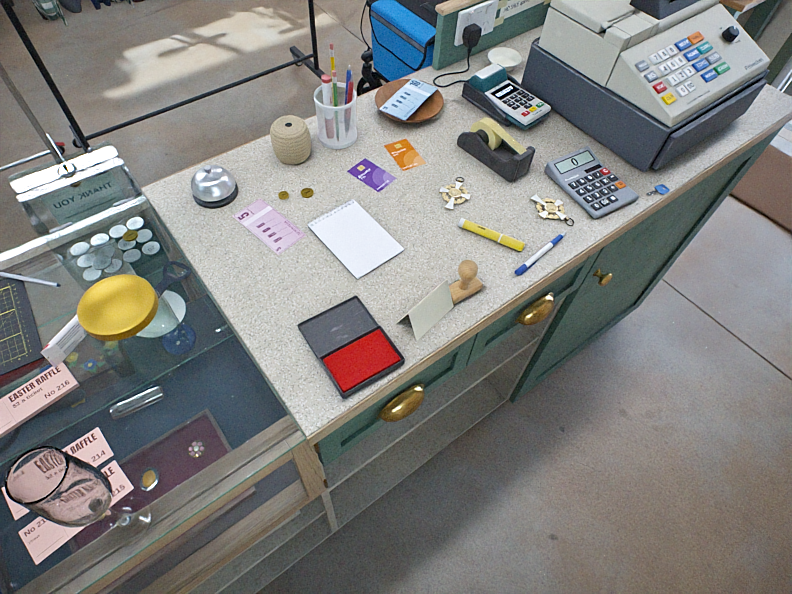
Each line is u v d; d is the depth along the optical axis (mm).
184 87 2673
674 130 1061
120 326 652
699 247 2147
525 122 1073
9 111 2525
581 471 1618
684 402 1757
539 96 1151
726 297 2007
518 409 1727
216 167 954
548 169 1020
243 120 2538
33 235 2097
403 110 1097
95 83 2670
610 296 1435
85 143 2166
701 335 1908
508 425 1695
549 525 1527
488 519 1532
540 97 1150
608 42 970
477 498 1564
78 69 2732
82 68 2738
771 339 1906
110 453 702
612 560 1480
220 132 2483
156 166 2340
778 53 2400
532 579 1448
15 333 799
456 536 1504
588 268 1039
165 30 2964
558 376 1800
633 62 959
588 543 1503
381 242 916
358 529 1508
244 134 2479
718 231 2199
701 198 1268
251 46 2899
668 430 1700
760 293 2022
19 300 833
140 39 2906
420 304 787
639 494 1584
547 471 1615
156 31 2956
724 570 1475
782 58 2397
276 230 931
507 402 1740
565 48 1049
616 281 1341
